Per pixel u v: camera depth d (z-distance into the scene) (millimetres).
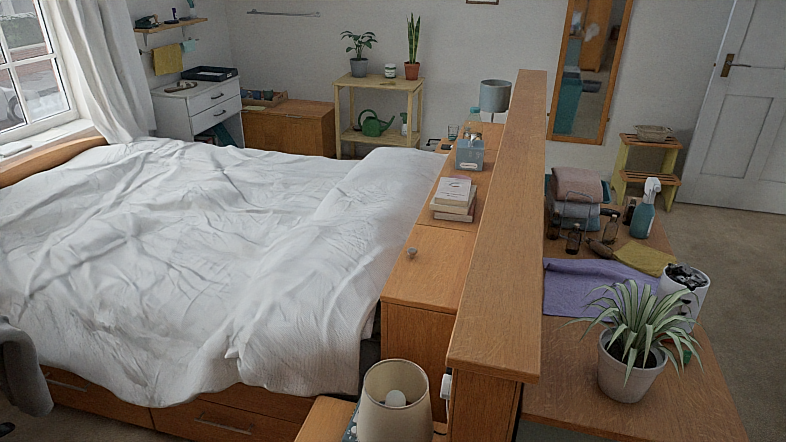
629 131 3873
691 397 1112
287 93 4453
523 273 1094
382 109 4325
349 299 1444
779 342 2463
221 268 1883
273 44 4322
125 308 1737
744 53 3278
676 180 3593
